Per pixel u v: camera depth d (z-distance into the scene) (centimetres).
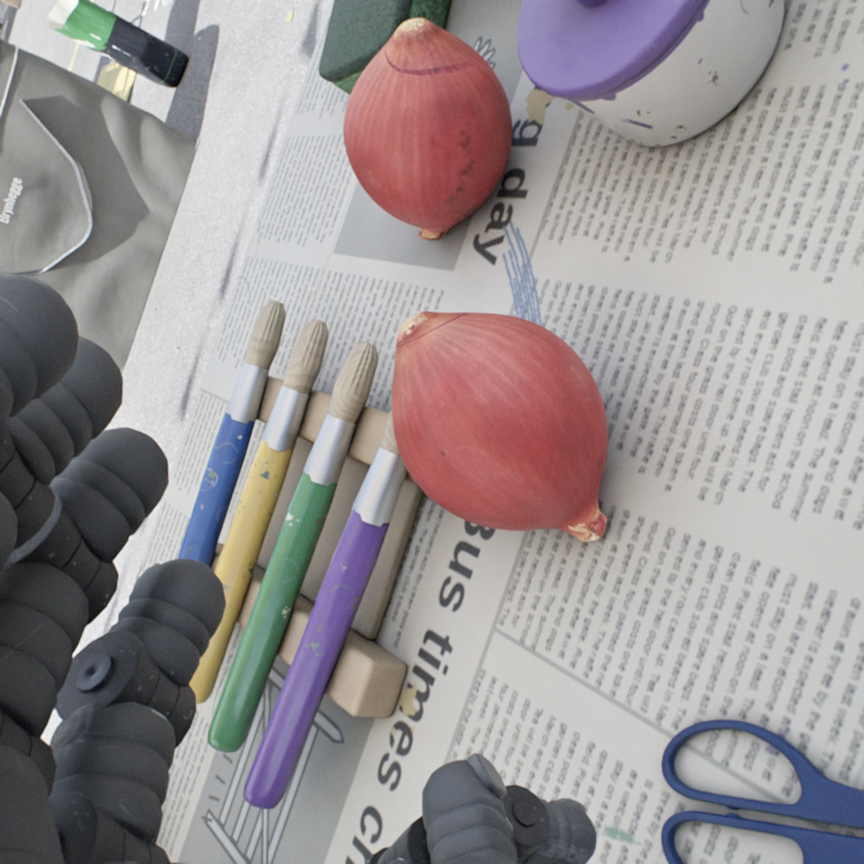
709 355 29.5
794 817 24.1
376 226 46.1
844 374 26.0
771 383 27.6
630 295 32.6
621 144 34.7
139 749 9.8
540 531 33.1
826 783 23.4
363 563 35.6
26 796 7.6
